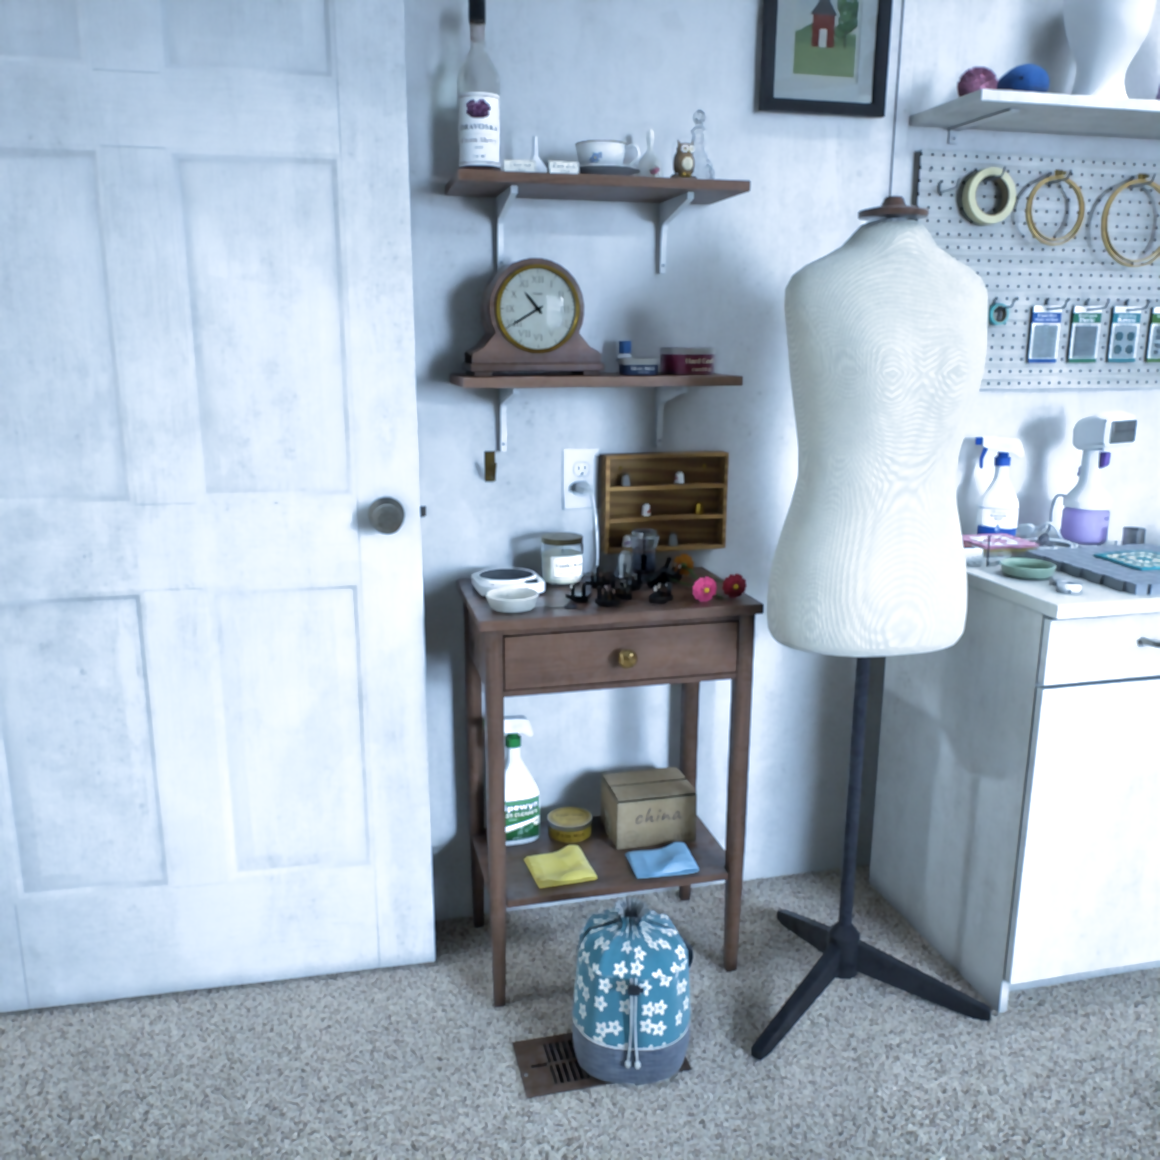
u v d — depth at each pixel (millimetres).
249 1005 1938
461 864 2197
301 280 1711
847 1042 1837
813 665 2293
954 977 2022
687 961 1740
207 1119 1650
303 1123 1646
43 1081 1732
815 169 2040
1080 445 2143
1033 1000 1958
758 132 1996
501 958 1904
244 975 1970
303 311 1723
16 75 1561
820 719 2329
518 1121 1650
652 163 1880
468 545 2044
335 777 1919
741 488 2156
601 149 1792
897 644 1683
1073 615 1702
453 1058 1792
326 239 1708
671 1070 1718
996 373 2214
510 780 2055
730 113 1975
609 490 2047
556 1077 1740
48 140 1589
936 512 1676
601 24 1883
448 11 1818
